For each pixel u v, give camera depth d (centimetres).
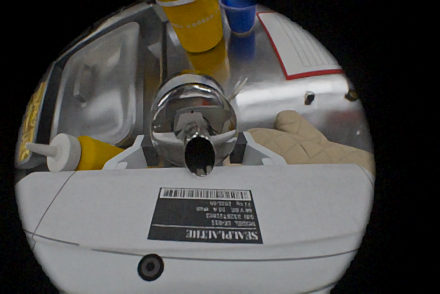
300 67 28.5
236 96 32.0
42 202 5.9
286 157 24.5
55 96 39.3
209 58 35.0
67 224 5.2
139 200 5.9
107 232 5.0
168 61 38.1
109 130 29.2
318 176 6.6
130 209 5.7
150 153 10.6
